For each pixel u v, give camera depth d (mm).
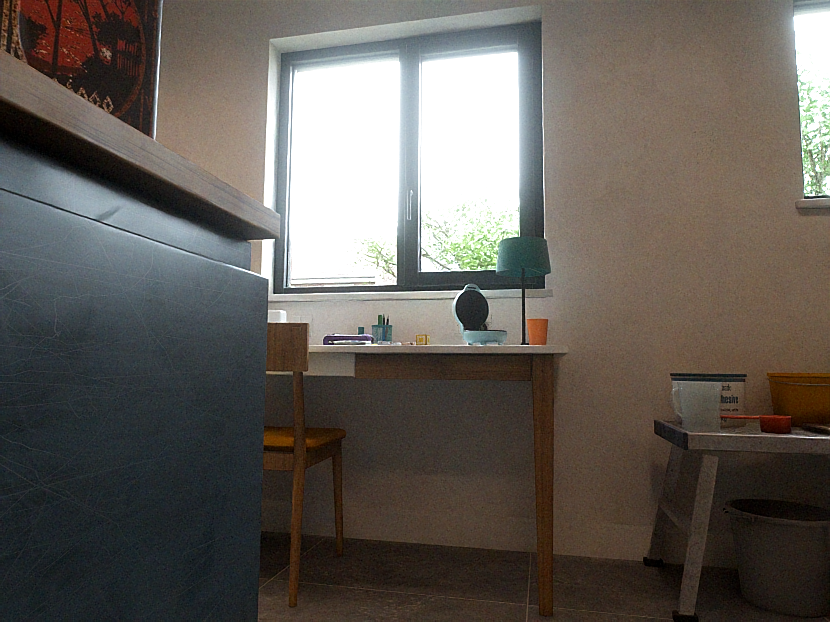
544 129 2308
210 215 414
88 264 289
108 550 300
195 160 2658
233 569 420
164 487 345
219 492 403
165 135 2708
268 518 2396
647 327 2149
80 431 283
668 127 2201
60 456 271
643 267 2173
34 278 258
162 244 346
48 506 264
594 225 2228
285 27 2619
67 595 274
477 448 2246
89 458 288
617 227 2208
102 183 322
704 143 2166
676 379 1892
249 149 2600
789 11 2144
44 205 264
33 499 256
